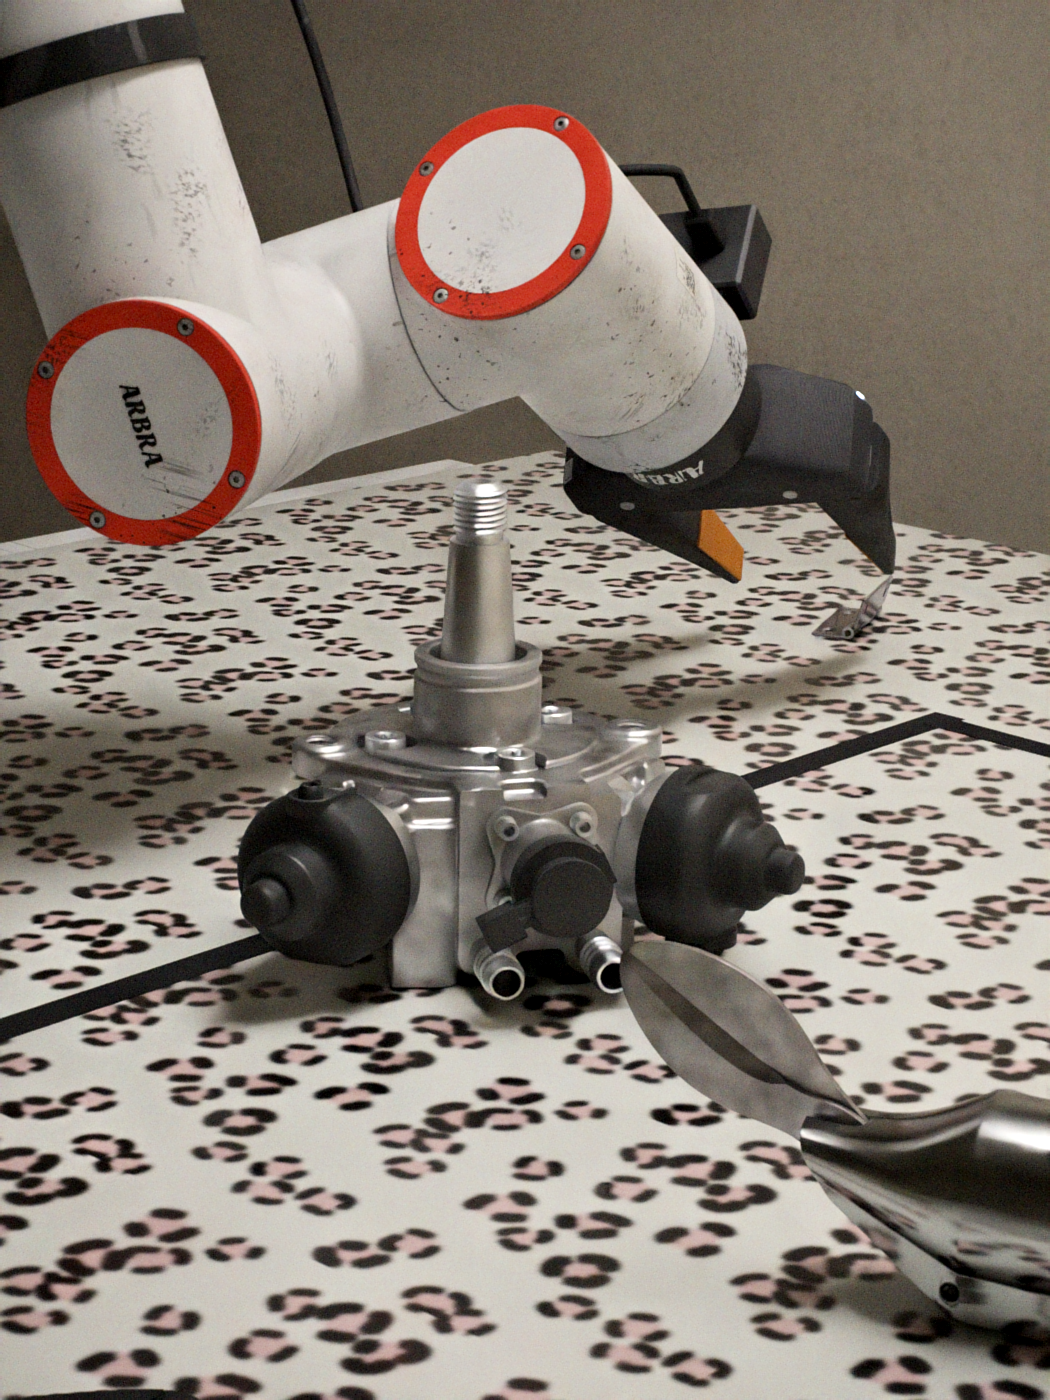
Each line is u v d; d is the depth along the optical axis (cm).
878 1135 79.2
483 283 109.2
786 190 188.5
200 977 100.5
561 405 115.2
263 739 125.1
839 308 187.4
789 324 190.2
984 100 177.8
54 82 101.7
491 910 96.2
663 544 134.4
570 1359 76.9
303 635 140.2
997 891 109.8
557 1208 84.9
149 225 102.9
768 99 188.2
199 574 150.3
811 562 155.1
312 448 109.1
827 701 131.9
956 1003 99.7
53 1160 87.2
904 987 100.9
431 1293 80.0
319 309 110.2
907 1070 94.5
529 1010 98.4
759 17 187.5
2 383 243.5
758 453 123.2
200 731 126.0
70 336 103.3
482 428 209.3
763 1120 80.8
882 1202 78.4
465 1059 94.6
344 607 145.0
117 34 102.0
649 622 143.6
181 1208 84.4
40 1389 74.9
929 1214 77.6
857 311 186.6
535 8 199.4
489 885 99.1
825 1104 80.1
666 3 192.1
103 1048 94.8
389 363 112.3
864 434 125.5
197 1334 77.7
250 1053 94.7
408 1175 86.7
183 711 128.6
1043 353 178.3
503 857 98.6
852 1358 77.2
